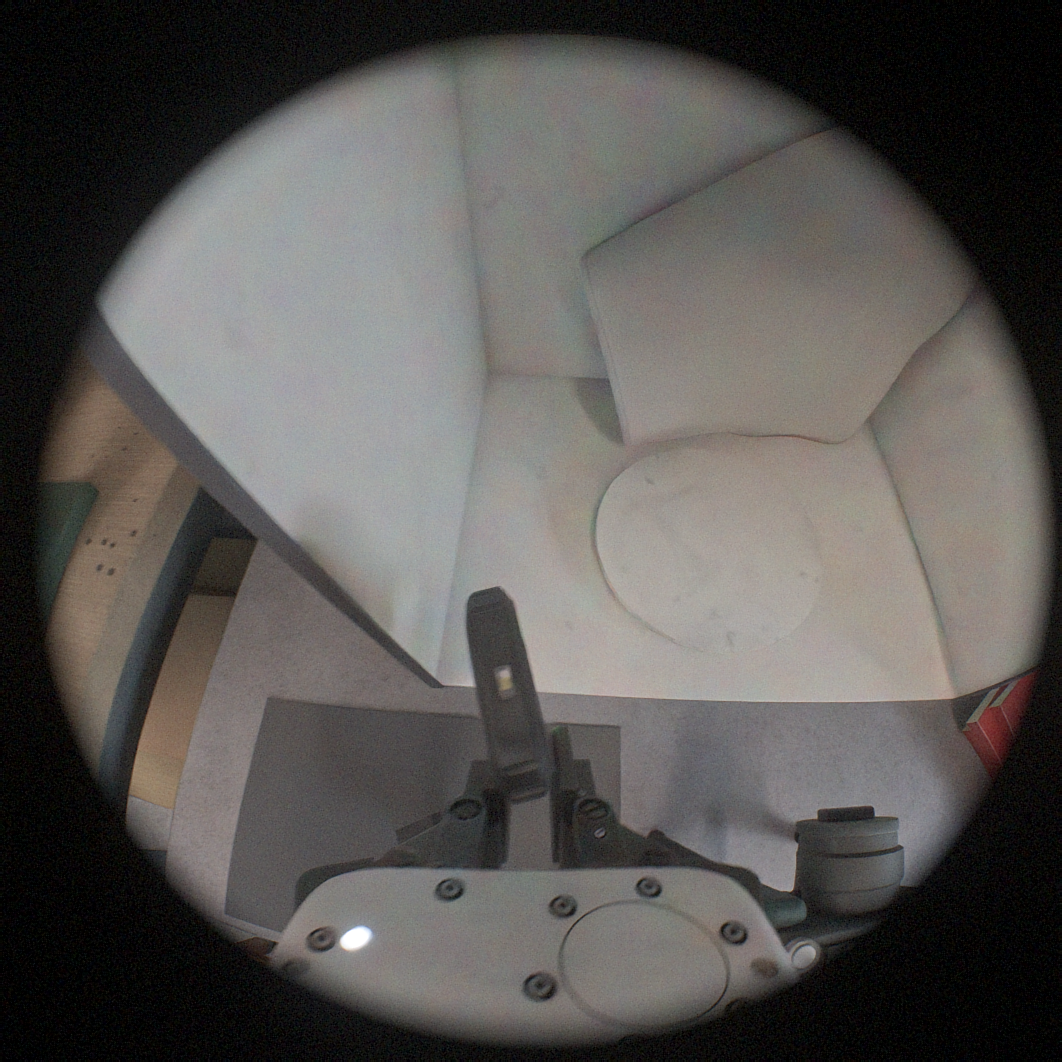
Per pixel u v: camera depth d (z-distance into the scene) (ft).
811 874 0.650
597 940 0.236
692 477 1.618
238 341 0.422
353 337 0.680
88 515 1.246
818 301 1.172
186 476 1.382
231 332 0.409
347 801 1.167
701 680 1.340
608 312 1.344
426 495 1.143
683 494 1.581
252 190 0.397
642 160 1.205
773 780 1.209
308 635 1.410
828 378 1.354
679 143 1.151
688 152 1.171
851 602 1.462
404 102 0.735
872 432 1.850
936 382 1.468
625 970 0.214
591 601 1.462
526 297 1.648
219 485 0.404
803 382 1.373
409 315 0.925
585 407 1.887
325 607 1.457
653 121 1.105
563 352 1.863
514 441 1.793
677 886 0.284
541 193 1.313
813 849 0.672
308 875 0.332
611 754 1.239
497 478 1.703
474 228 1.423
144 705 1.498
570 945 0.233
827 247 1.084
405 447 0.964
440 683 1.292
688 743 1.264
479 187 1.303
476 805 0.414
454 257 1.248
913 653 1.371
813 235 1.078
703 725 1.288
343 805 1.161
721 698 1.313
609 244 1.348
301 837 1.115
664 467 1.639
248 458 0.458
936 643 1.386
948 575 1.405
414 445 1.024
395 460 0.908
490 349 1.869
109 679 1.081
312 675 1.347
